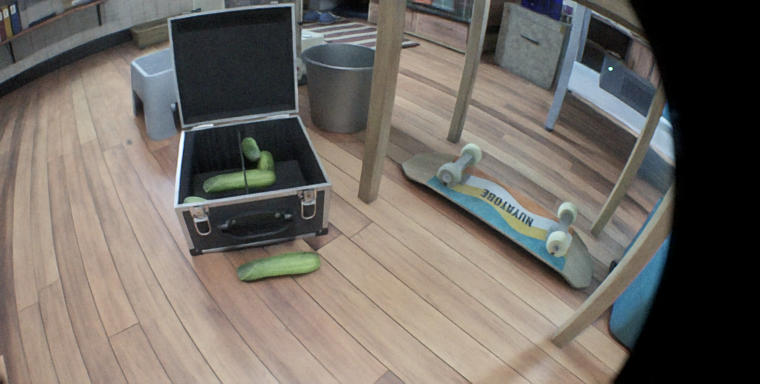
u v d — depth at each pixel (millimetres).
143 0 2149
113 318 547
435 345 529
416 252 708
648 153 1131
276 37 792
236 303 606
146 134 1088
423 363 502
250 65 813
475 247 711
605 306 363
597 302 379
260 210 651
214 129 830
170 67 1001
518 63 1700
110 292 595
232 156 894
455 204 828
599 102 961
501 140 1095
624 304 435
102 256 668
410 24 2144
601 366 398
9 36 1351
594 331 474
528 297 586
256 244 716
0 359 386
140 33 1954
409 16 2116
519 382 435
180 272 655
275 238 720
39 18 1599
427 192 865
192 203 608
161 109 1011
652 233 268
